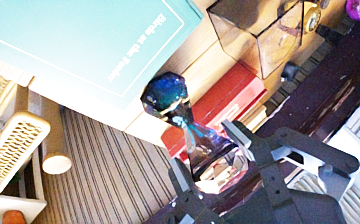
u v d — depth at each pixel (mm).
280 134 123
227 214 110
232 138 161
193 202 125
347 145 281
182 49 234
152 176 571
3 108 452
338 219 73
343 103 337
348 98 334
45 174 880
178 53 235
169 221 124
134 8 141
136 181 593
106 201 622
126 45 160
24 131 295
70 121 910
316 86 415
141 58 177
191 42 234
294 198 94
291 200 88
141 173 594
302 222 82
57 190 783
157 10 152
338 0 352
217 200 440
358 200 336
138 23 152
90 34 137
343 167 87
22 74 149
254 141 133
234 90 291
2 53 106
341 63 397
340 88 375
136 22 150
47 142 597
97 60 155
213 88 312
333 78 398
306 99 418
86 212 650
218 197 441
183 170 155
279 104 469
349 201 350
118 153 671
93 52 148
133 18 147
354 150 265
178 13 164
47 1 104
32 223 814
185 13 168
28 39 112
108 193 631
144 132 303
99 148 730
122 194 601
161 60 191
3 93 412
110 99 190
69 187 747
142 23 154
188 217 129
